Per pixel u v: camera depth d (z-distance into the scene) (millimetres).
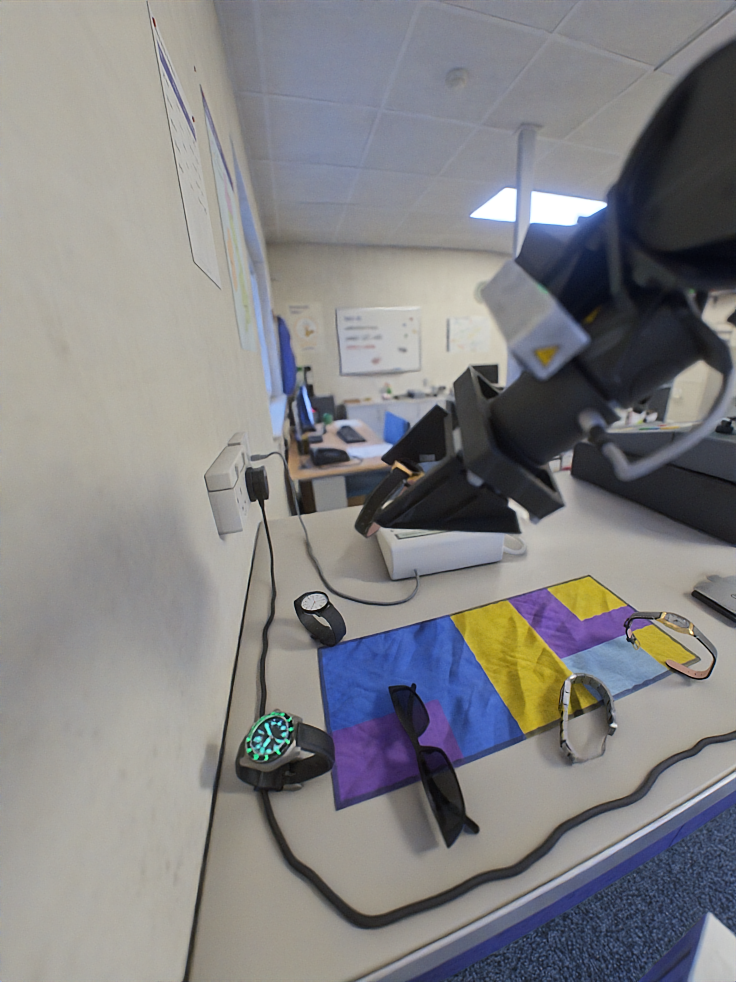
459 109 1647
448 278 4153
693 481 614
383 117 1690
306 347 3960
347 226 3185
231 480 405
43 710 126
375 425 4067
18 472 132
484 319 4464
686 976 178
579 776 264
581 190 2553
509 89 1511
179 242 402
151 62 355
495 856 221
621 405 169
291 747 245
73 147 194
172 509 289
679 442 137
